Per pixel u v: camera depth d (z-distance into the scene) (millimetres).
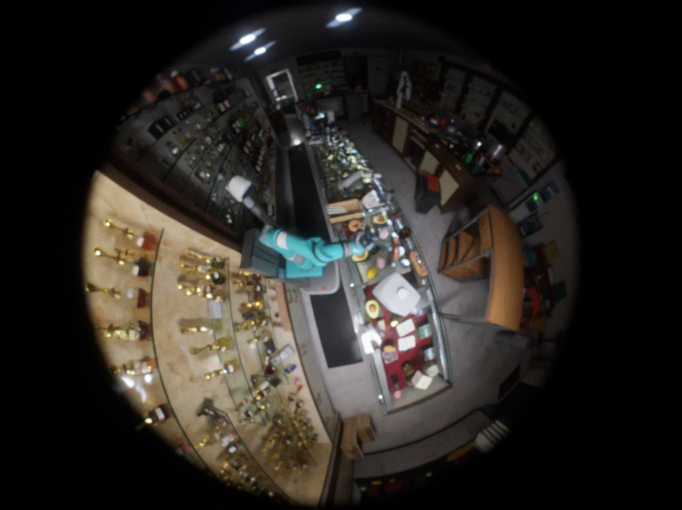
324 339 1507
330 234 1926
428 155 1463
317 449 517
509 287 489
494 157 677
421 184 1592
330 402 1198
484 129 1204
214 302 594
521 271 477
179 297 439
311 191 2237
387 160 2259
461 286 1394
